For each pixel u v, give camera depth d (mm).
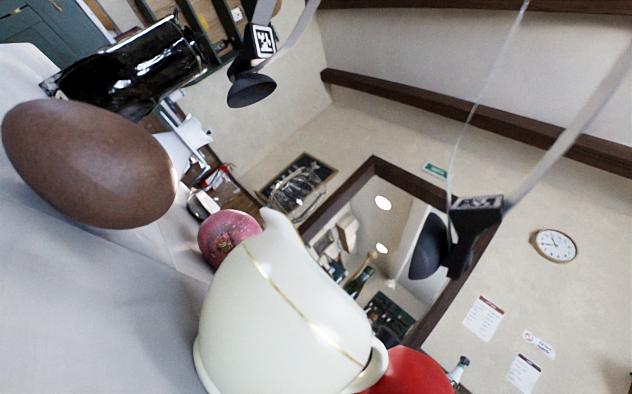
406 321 7015
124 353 68
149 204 101
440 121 2261
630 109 1130
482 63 1590
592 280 1328
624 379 1028
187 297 136
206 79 2026
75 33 1010
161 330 92
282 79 2603
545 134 1465
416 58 1968
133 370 66
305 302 78
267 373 71
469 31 1505
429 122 2379
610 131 1263
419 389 107
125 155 87
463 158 2216
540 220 1655
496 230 1711
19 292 54
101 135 82
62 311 61
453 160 2236
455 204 91
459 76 1793
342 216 5954
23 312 51
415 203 3259
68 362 52
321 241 5887
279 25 2203
